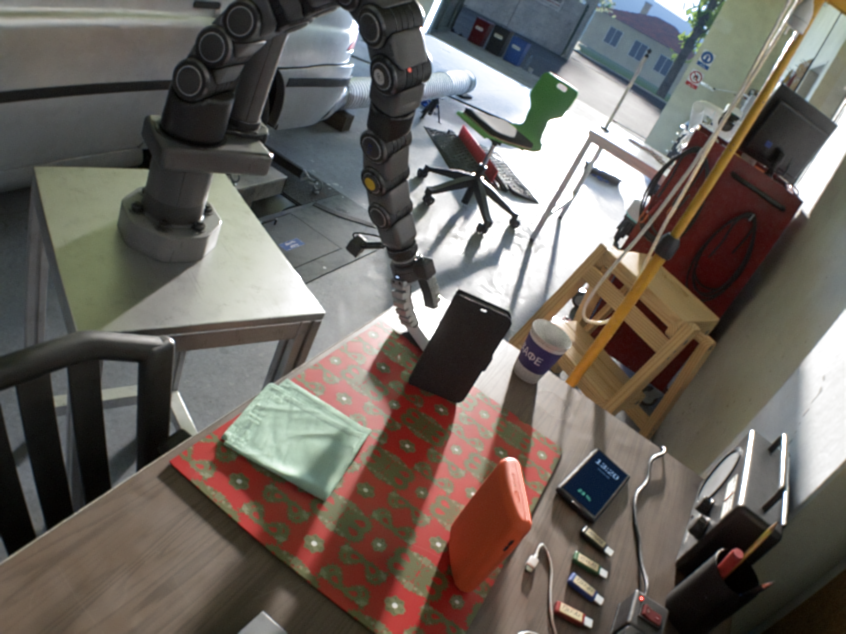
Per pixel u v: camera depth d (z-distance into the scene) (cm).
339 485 68.4
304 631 52.5
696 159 106.7
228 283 91.9
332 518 64.3
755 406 159.8
